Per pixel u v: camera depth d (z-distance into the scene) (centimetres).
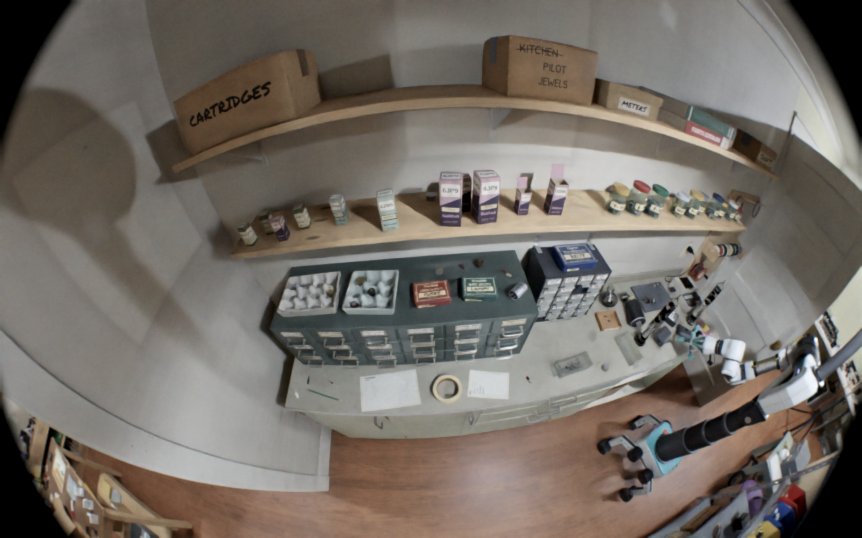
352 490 122.2
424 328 76.3
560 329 100.0
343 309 75.6
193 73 39.7
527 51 33.4
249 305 94.0
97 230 26.8
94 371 22.2
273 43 41.3
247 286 93.8
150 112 36.9
